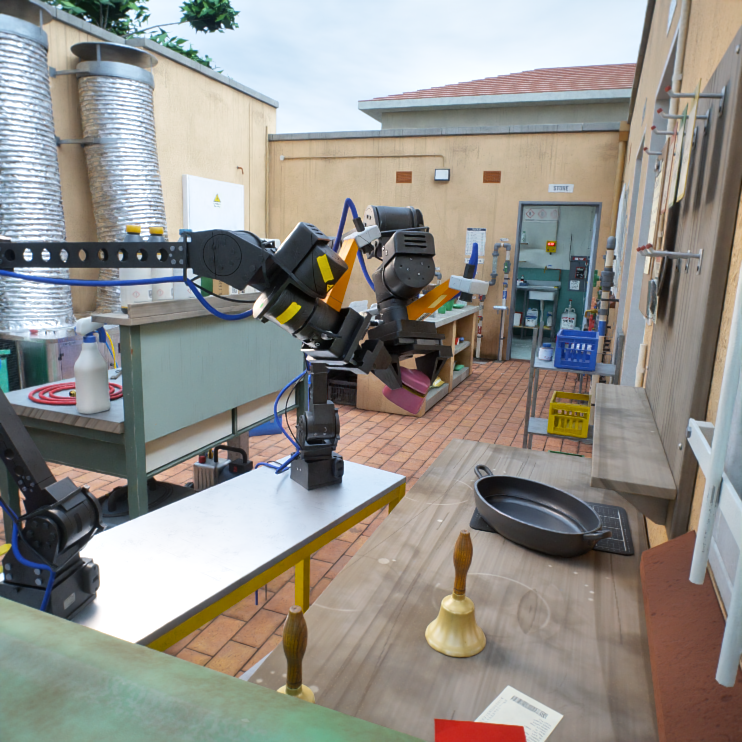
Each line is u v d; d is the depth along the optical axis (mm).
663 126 2481
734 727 418
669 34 2055
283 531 1158
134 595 925
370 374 5086
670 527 771
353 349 706
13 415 829
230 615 2202
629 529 1138
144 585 954
